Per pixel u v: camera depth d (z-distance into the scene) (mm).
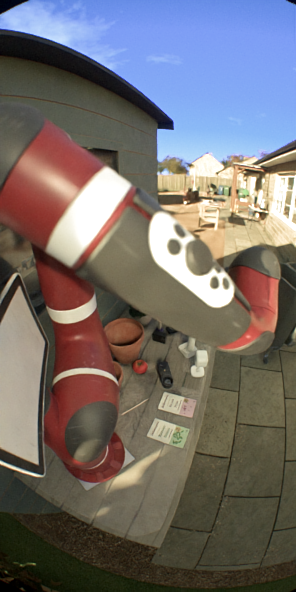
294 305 1378
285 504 612
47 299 328
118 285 148
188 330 197
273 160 3915
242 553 347
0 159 76
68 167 101
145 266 139
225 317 188
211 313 180
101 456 369
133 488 387
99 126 524
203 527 609
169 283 151
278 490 733
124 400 651
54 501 306
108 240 123
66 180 102
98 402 284
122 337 851
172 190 19206
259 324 233
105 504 332
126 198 126
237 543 440
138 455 482
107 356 389
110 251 127
